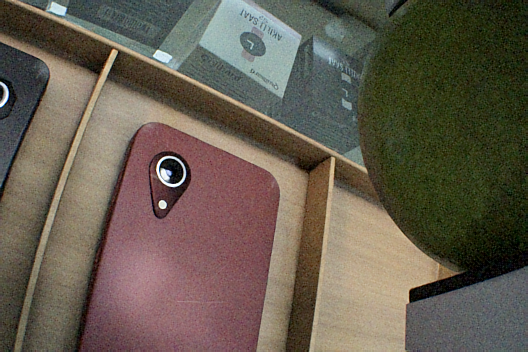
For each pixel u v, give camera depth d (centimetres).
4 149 14.3
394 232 26.5
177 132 18.9
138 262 16.3
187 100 20.1
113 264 15.7
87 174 17.1
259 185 20.5
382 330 23.6
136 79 19.1
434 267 28.0
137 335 15.4
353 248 24.1
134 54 17.7
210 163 19.4
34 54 16.9
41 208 15.6
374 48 5.2
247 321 18.1
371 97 5.0
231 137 21.7
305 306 19.8
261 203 20.3
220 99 19.7
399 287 25.4
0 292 13.7
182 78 18.7
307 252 21.3
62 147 16.7
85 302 15.2
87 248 16.2
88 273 15.9
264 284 19.1
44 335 14.2
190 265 17.5
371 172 5.5
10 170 14.5
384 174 5.0
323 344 21.1
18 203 15.0
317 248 20.8
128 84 19.2
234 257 18.7
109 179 17.6
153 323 15.9
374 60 5.0
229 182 19.7
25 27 16.3
